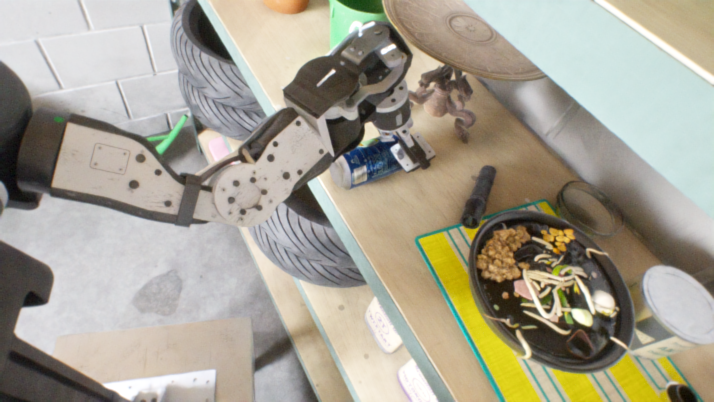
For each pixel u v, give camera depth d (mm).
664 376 513
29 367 351
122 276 1401
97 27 1329
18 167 287
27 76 1337
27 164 288
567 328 453
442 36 572
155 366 839
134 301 1359
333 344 856
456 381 466
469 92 661
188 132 1833
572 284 480
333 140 433
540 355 420
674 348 481
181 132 1825
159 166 326
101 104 1549
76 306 1318
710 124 171
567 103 690
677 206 594
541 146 743
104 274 1394
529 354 412
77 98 1482
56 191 296
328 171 617
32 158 288
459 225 597
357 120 431
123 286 1382
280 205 762
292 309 1318
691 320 474
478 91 809
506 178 677
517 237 508
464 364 480
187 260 1477
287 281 1372
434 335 494
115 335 860
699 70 170
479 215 578
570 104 686
